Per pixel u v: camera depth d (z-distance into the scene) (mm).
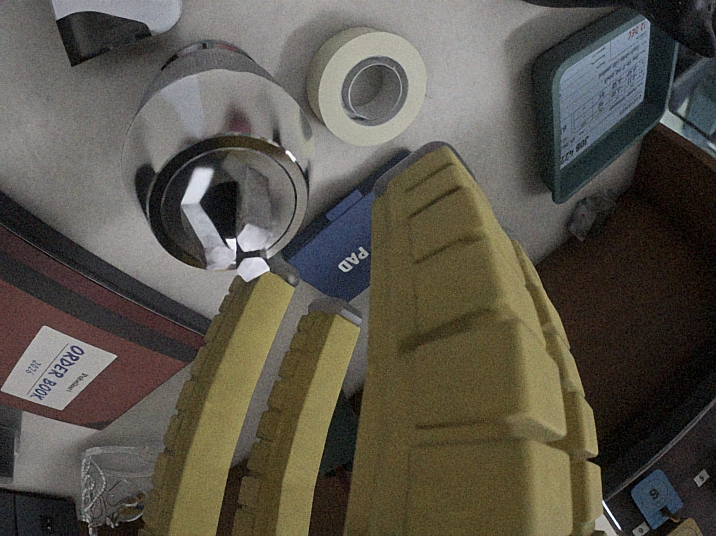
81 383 175
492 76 176
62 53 78
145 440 297
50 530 257
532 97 201
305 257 198
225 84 60
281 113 67
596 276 368
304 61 130
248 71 67
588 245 389
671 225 343
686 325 290
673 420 176
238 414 82
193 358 213
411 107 150
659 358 293
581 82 197
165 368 206
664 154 295
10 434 159
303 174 69
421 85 143
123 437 274
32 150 94
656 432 179
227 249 56
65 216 122
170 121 55
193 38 102
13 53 65
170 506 61
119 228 142
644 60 204
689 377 214
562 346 54
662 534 198
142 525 488
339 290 236
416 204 52
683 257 320
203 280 192
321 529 370
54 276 122
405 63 132
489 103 191
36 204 109
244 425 367
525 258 71
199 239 54
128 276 160
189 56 80
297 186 70
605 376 316
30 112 84
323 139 164
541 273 404
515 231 321
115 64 94
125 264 157
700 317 284
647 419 217
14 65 68
